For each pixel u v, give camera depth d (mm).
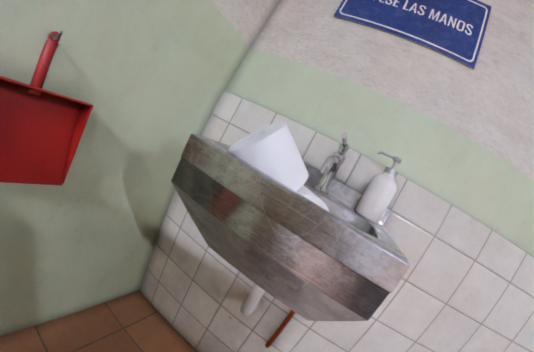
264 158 381
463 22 517
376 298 261
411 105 584
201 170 365
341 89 659
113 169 562
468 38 513
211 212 355
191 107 711
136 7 388
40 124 316
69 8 275
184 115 703
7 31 203
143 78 510
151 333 736
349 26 658
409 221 562
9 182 284
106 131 492
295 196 308
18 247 366
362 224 506
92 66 382
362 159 619
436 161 552
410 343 523
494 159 489
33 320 441
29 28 233
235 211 340
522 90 455
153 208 782
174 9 468
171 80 589
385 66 614
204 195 362
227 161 348
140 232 773
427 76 568
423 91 572
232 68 772
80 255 560
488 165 496
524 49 445
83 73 372
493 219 481
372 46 630
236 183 340
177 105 657
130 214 692
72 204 483
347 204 611
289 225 307
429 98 565
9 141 267
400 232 569
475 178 509
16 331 386
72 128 384
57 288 508
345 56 659
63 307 546
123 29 395
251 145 371
